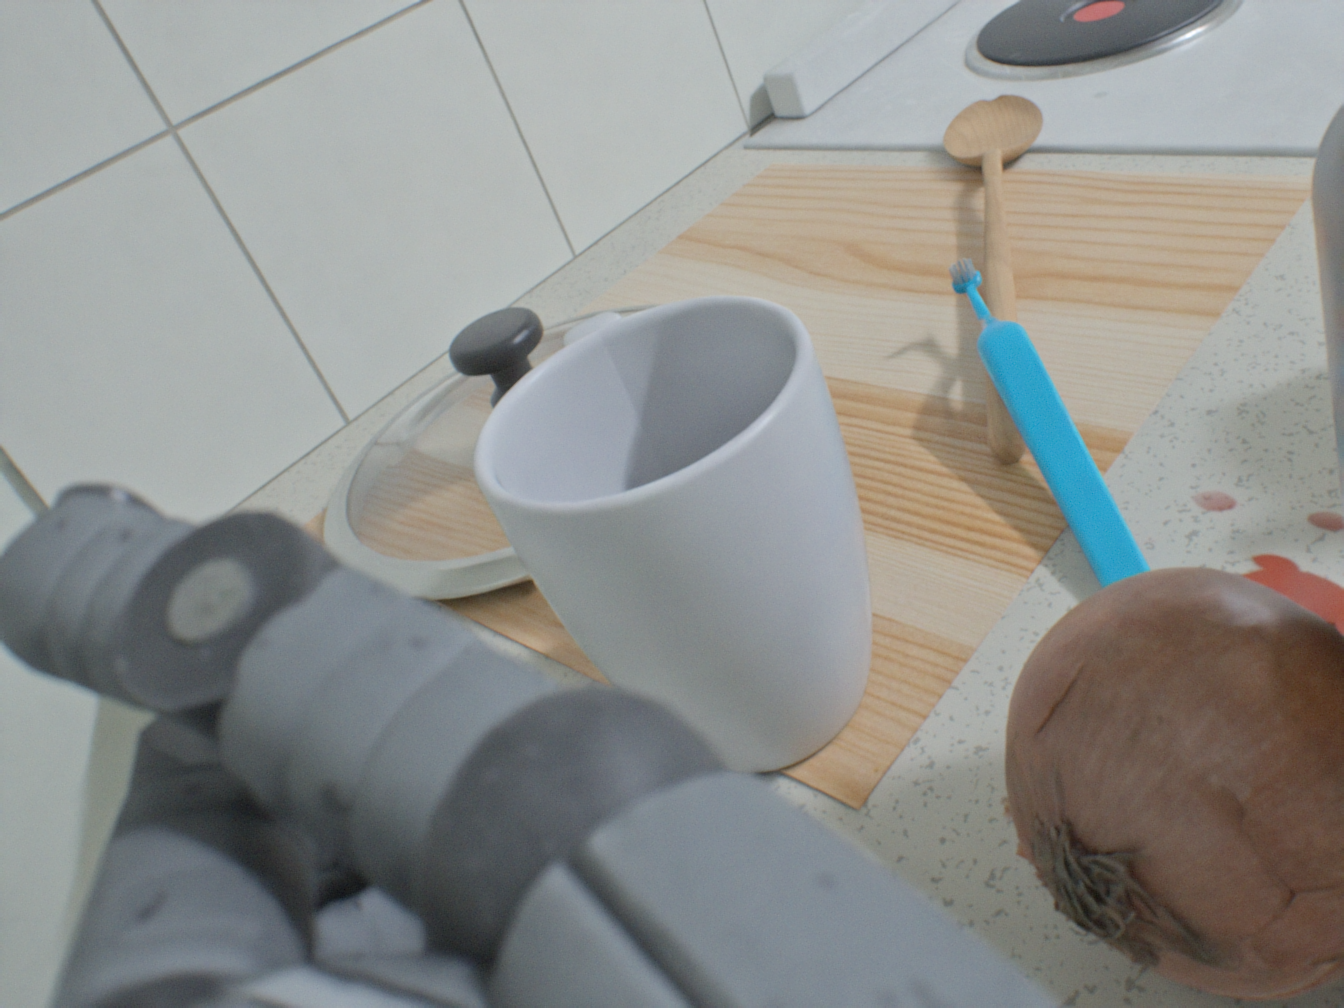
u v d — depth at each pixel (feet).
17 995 1.599
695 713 0.921
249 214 1.675
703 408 1.065
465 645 0.241
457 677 0.231
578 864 0.191
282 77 1.685
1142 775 0.643
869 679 1.052
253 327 1.698
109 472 1.581
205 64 1.607
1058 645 0.722
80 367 1.540
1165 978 0.764
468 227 1.935
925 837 0.905
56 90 1.482
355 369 1.821
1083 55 2.087
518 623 1.276
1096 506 1.088
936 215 1.787
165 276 1.603
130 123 1.548
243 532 0.264
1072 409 1.286
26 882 1.590
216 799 0.267
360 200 1.793
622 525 0.805
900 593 1.131
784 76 2.300
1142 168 1.714
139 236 1.573
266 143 1.680
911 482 1.267
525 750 0.213
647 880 0.185
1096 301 1.450
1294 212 1.479
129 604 0.260
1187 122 1.794
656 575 0.828
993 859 0.872
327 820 0.227
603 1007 0.171
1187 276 1.434
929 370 1.438
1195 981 0.668
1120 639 0.690
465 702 0.227
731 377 1.040
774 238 1.901
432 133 1.867
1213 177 1.619
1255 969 0.640
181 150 1.598
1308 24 1.959
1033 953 0.804
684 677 0.889
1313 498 1.072
